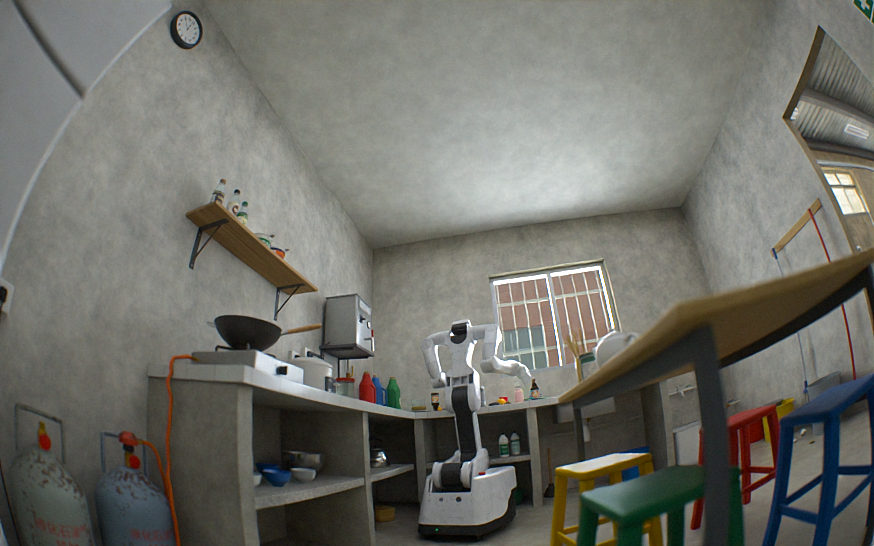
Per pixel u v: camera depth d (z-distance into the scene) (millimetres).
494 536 1547
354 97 2096
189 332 1234
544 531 1489
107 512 423
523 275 3502
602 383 843
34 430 361
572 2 1461
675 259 3119
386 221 3448
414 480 2830
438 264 3661
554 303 3319
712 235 2746
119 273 884
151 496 576
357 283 3320
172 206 1193
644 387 2558
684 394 2582
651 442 2330
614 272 3228
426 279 3620
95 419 644
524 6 1525
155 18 421
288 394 1071
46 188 522
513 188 3088
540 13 1559
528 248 3528
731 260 2449
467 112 2290
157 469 796
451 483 1709
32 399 393
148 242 1047
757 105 1561
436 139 2517
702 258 3013
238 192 1516
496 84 2068
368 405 1722
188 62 1195
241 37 1500
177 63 1117
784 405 1375
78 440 537
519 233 3616
